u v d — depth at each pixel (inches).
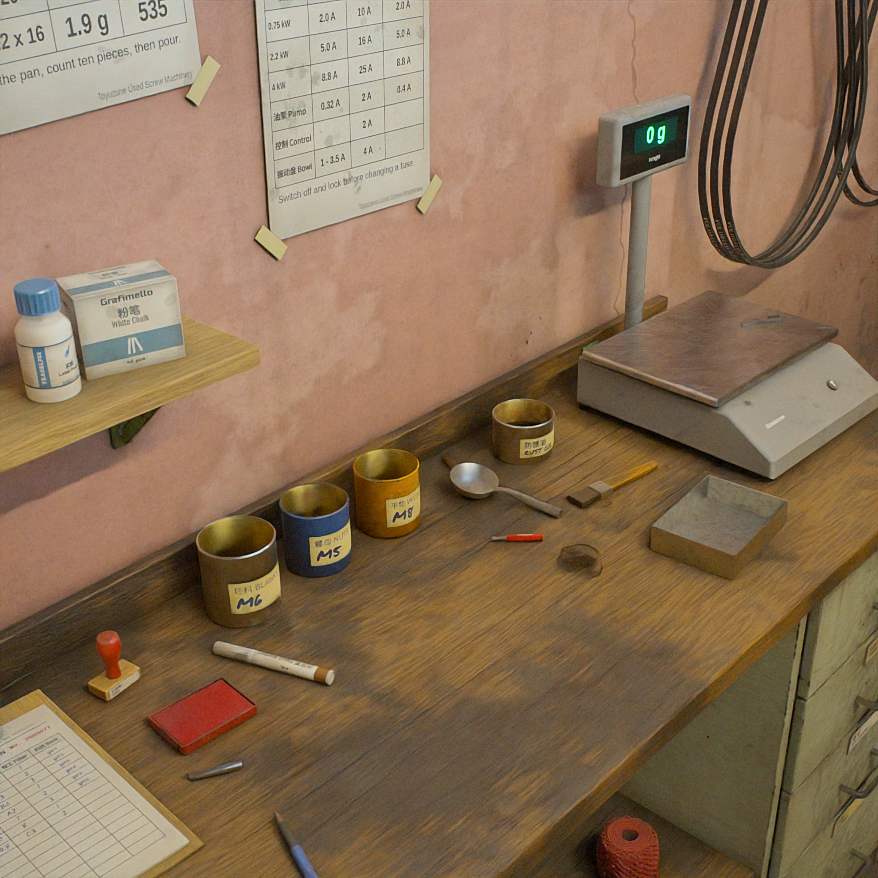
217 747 47.85
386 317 62.30
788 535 60.22
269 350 57.05
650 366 67.58
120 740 48.28
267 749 47.71
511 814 44.57
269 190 53.79
